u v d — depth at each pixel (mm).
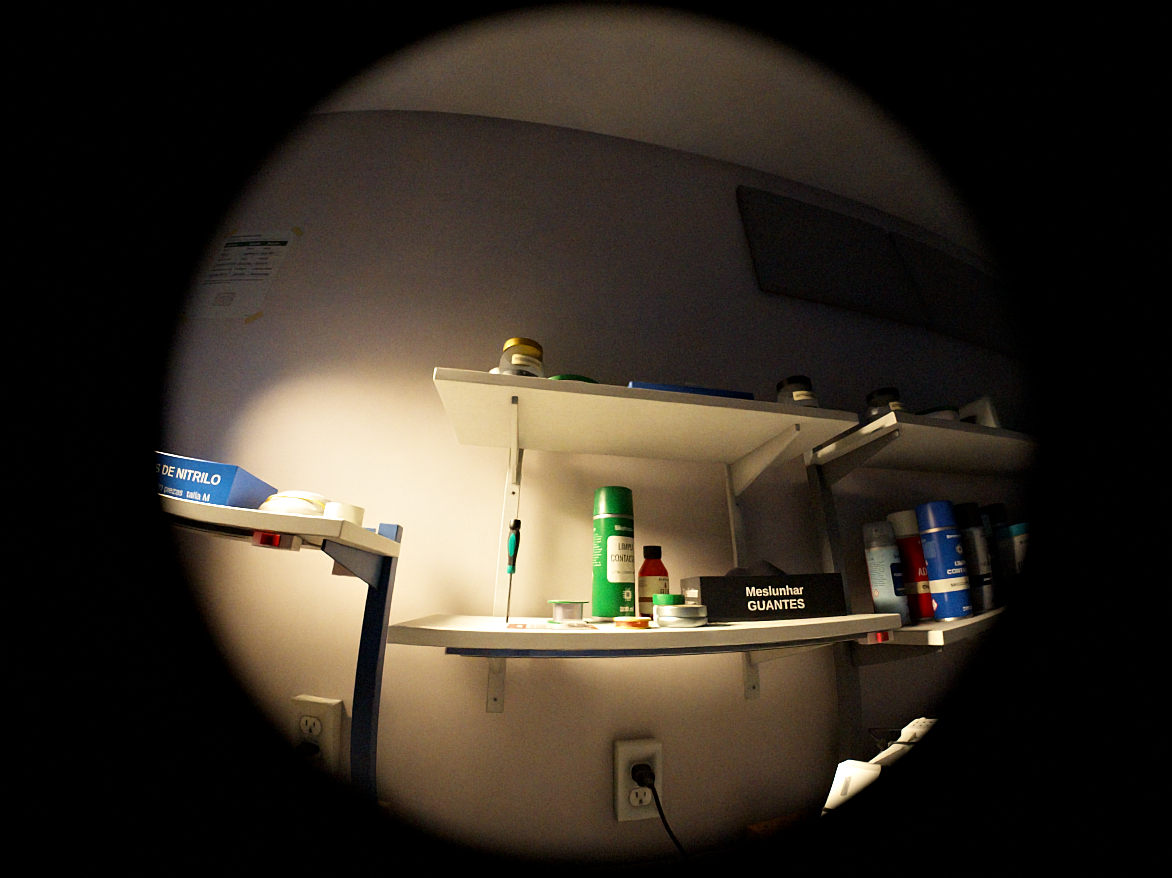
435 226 902
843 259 1094
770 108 1083
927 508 593
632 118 1146
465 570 625
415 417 709
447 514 654
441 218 915
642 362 853
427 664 560
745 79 1005
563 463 728
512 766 525
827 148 1185
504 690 543
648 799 506
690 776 559
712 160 1253
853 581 743
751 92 1042
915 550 632
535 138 1120
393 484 655
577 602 489
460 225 916
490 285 859
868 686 662
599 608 541
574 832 498
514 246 919
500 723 546
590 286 912
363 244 843
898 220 1388
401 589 594
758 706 620
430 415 716
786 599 513
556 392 494
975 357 1139
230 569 546
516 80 1031
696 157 1240
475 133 1083
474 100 1082
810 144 1180
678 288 963
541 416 561
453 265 863
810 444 653
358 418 687
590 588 650
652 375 844
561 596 637
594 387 503
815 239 1104
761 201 1127
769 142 1192
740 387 877
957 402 1024
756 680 607
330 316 756
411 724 522
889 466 760
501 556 614
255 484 456
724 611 505
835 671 625
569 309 873
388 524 565
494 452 711
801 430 597
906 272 1187
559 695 577
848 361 984
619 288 926
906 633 493
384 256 840
